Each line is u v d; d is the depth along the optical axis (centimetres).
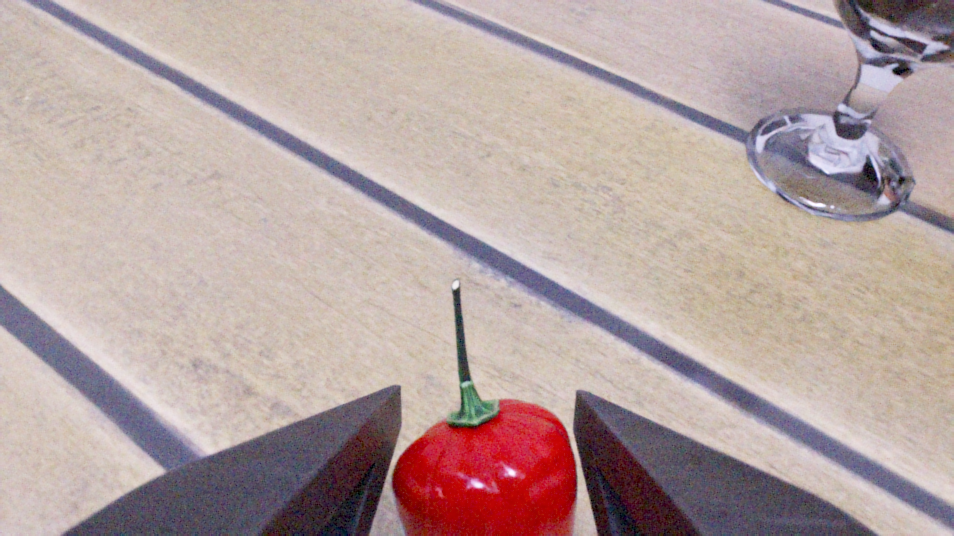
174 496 8.3
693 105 29.9
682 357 22.1
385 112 29.0
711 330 22.8
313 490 9.2
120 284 23.2
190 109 28.8
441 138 28.1
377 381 21.3
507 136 28.3
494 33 32.8
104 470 19.3
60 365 21.3
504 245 24.8
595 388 21.3
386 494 19.1
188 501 8.2
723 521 8.0
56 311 22.5
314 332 22.3
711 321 23.0
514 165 27.3
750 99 30.3
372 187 26.3
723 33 33.3
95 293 23.0
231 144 27.5
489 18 33.5
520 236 25.0
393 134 28.2
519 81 30.6
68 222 24.8
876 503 19.4
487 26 33.1
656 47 32.5
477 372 21.6
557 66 31.4
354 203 25.8
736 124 29.2
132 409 20.5
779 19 34.2
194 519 7.7
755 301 23.6
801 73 31.6
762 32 33.5
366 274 23.8
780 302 23.6
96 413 20.3
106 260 23.8
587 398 13.4
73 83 29.5
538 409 13.5
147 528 7.4
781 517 8.1
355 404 12.6
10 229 24.5
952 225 26.0
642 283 23.9
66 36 31.6
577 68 31.3
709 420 20.8
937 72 31.9
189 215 25.2
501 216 25.6
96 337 21.9
